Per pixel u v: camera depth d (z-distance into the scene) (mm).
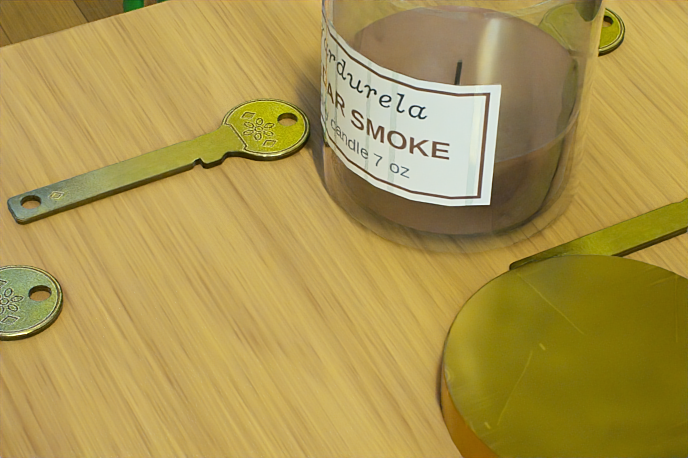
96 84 594
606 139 579
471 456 480
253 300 525
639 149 575
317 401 498
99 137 575
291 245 542
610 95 594
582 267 517
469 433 476
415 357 510
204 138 572
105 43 609
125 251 539
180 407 496
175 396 499
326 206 554
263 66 602
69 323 518
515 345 495
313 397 499
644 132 581
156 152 567
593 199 558
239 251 540
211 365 507
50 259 536
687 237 547
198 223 548
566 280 513
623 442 472
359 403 498
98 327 517
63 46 608
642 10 627
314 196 557
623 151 575
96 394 499
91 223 547
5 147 571
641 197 559
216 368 506
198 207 553
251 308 523
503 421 476
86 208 552
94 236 543
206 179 562
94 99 589
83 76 597
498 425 475
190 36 613
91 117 582
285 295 527
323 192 559
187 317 520
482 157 511
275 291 528
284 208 553
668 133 581
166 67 601
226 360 508
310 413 495
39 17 1322
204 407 496
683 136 580
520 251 542
